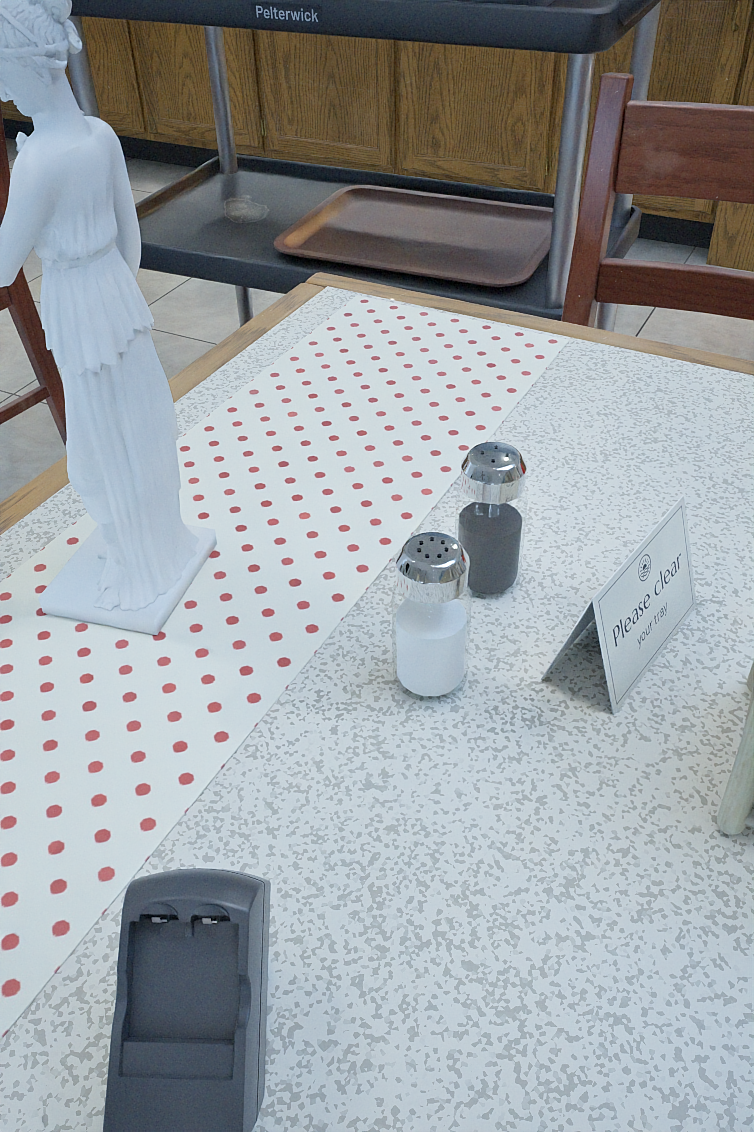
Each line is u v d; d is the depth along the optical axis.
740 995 0.379
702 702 0.494
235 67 3.032
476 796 0.454
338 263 1.495
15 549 0.604
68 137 0.411
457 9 1.133
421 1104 0.352
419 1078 0.359
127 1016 0.327
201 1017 0.328
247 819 0.447
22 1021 0.379
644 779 0.459
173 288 2.668
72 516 0.628
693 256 2.737
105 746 0.481
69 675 0.519
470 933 0.402
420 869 0.425
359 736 0.483
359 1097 0.355
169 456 0.528
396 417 0.707
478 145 2.812
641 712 0.490
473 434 0.687
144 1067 0.319
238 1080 0.315
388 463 0.662
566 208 1.236
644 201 2.686
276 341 0.804
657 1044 0.366
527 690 0.503
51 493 0.648
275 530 0.609
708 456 0.660
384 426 0.698
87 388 0.463
